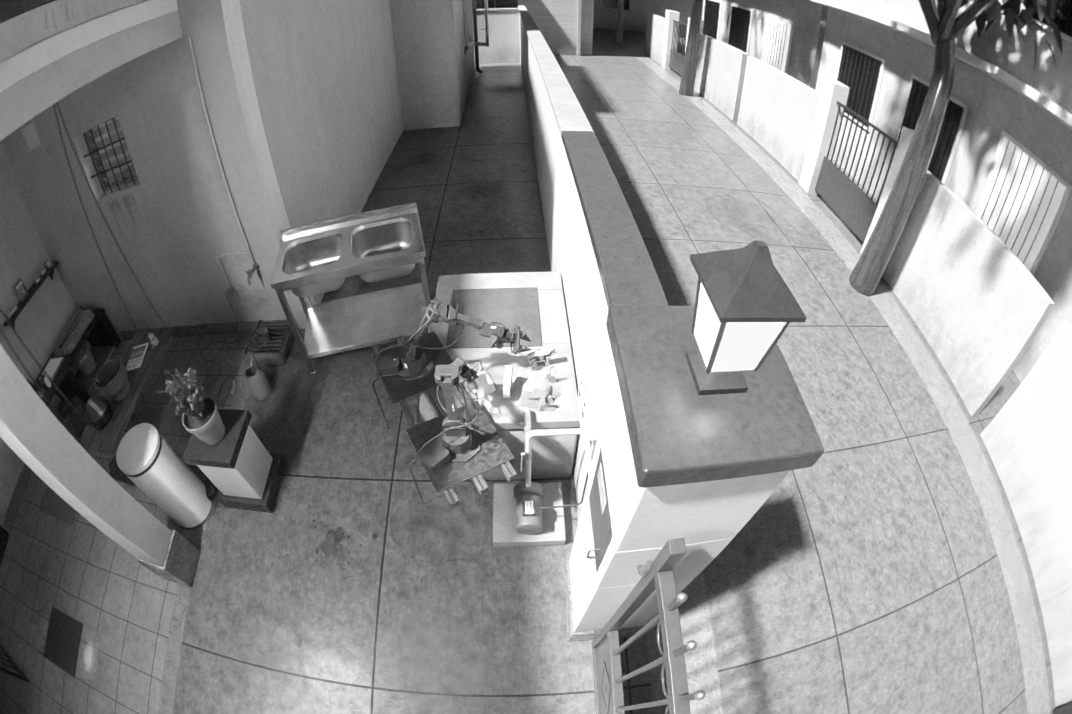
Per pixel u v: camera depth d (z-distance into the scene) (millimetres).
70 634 1641
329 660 1941
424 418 2352
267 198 2825
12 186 2129
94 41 1161
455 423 2056
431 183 5364
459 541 2459
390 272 2981
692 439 801
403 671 1935
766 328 731
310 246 3105
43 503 2291
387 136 5893
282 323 3553
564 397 2430
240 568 2258
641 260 1646
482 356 2637
